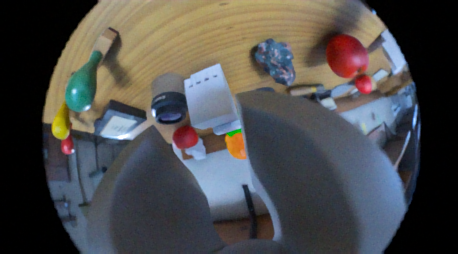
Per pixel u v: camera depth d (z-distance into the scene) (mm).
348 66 61
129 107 114
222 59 105
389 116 243
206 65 108
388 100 243
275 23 64
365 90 146
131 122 131
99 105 78
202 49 85
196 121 89
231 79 146
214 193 426
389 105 240
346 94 303
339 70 76
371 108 310
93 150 1185
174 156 68
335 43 58
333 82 198
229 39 80
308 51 101
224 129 144
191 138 240
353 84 210
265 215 366
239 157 276
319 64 129
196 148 354
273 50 81
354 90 260
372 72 117
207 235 51
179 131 235
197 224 50
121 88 82
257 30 73
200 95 90
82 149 881
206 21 56
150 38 52
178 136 231
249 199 394
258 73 144
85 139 955
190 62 96
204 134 407
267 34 78
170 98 95
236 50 96
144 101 125
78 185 563
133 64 66
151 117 173
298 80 179
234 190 414
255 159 50
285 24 64
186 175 68
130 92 96
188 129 241
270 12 52
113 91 77
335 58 69
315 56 110
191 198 58
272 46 78
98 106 78
